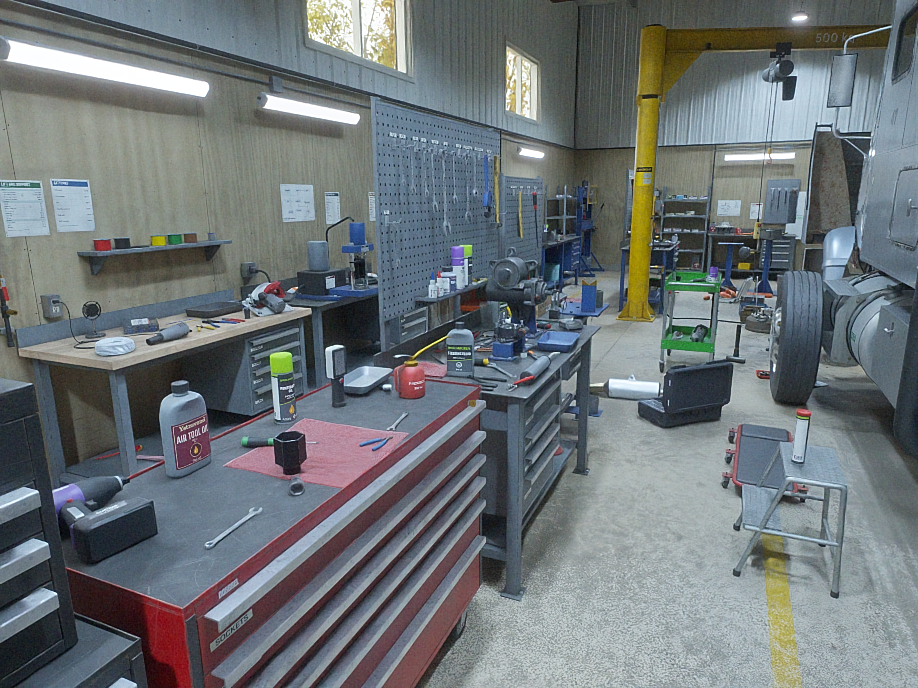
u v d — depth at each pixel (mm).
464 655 2238
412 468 1667
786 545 2919
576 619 2422
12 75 3027
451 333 2530
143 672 996
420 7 6686
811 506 3280
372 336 5584
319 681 1404
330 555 1398
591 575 2700
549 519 3169
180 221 4008
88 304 3332
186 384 1495
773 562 2785
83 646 982
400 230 2572
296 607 1253
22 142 3093
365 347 6036
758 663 2190
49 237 3253
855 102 11109
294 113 4933
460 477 2022
